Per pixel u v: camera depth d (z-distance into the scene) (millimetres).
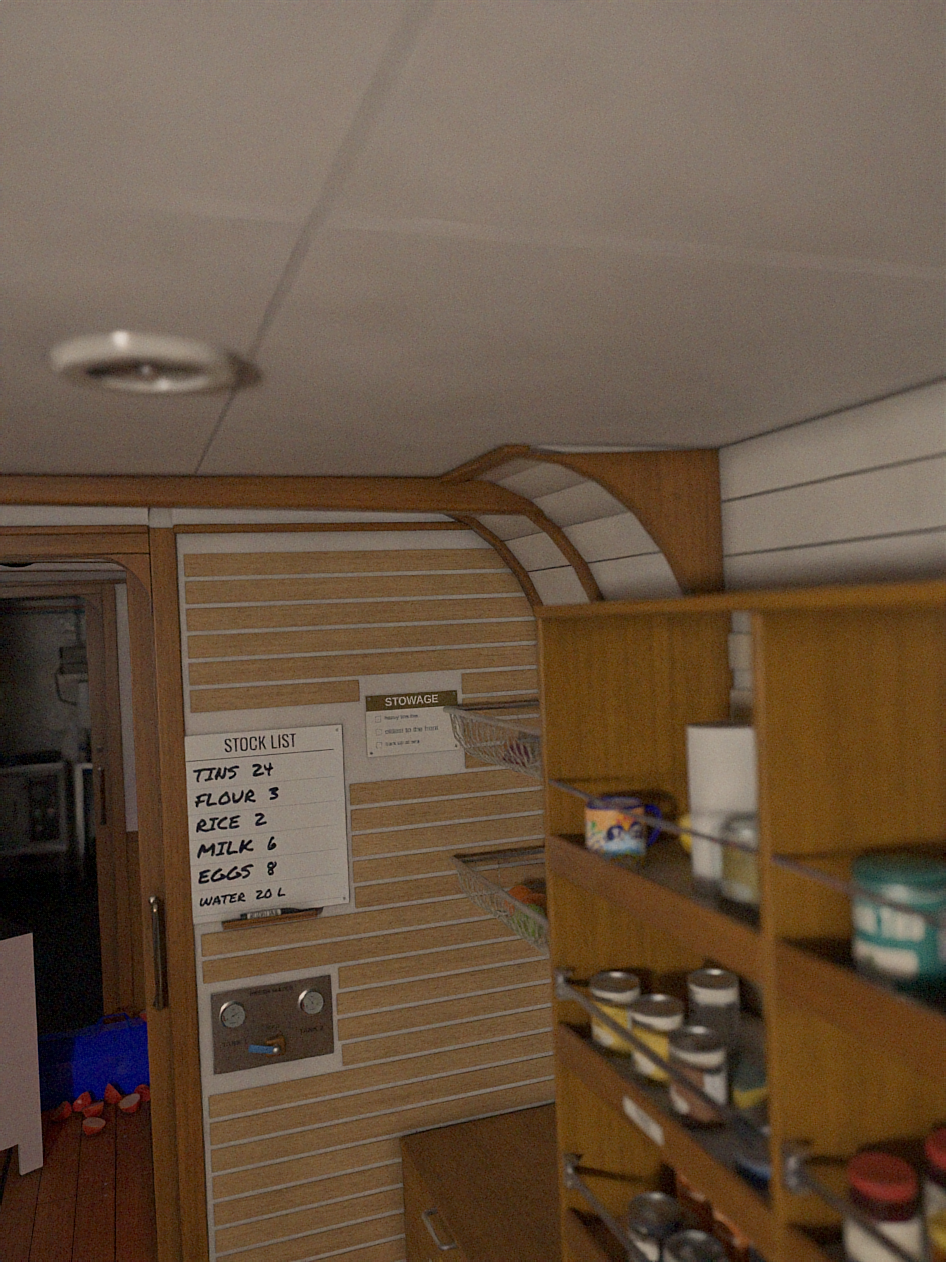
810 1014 1072
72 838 7598
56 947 5752
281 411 1291
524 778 2394
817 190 670
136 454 1560
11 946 3319
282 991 2202
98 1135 3584
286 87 513
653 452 1693
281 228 695
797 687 1068
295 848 2210
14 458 1549
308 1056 2220
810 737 1073
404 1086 2294
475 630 2354
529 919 1863
